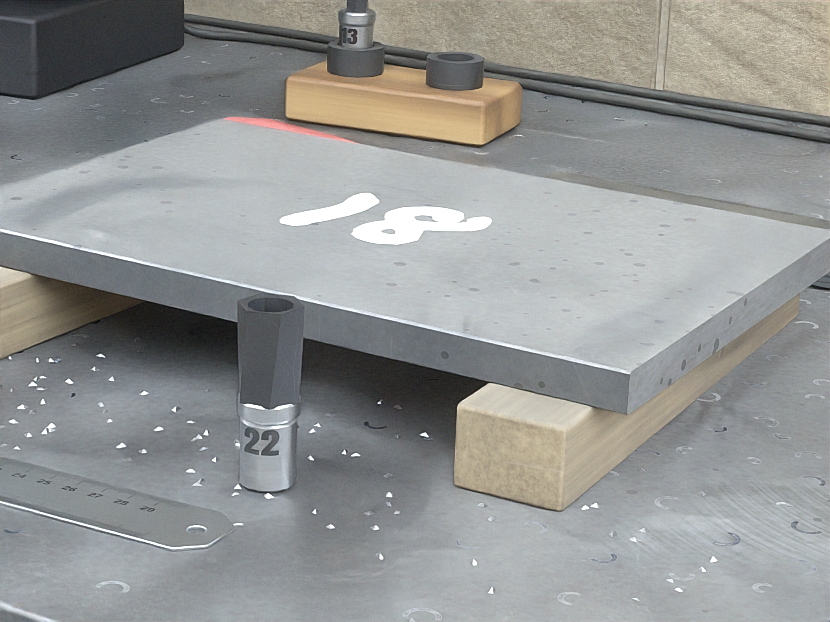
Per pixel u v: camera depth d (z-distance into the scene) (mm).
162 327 828
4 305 780
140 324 831
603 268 775
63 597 602
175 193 849
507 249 793
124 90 1221
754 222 842
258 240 791
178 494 675
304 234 801
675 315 726
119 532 643
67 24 1202
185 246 780
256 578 619
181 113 1172
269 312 659
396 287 743
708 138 1166
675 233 822
